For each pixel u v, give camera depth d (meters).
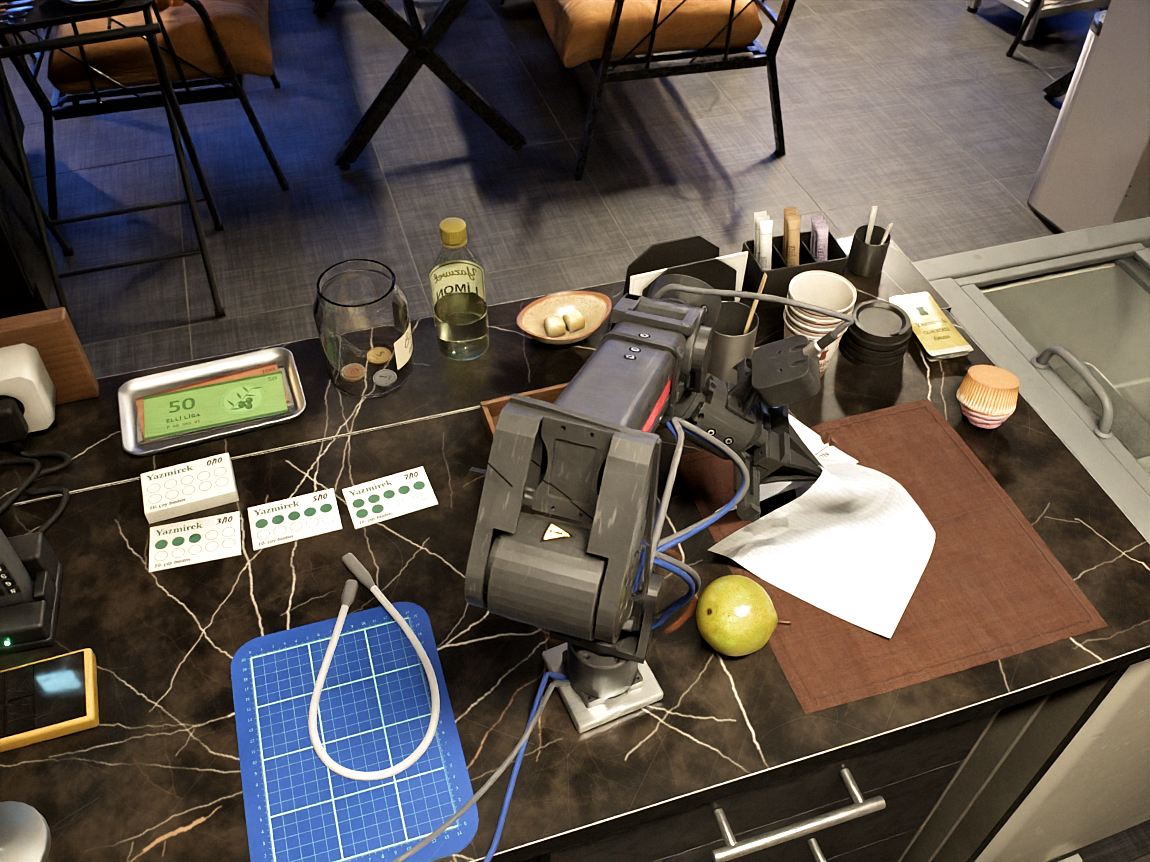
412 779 0.820
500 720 0.860
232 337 2.574
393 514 1.012
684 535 0.757
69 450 1.066
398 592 0.948
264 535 0.991
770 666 0.900
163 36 2.646
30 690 0.850
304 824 0.793
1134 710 1.186
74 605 0.933
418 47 2.896
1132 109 2.597
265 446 1.074
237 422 1.092
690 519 1.014
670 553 0.984
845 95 3.493
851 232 2.933
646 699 0.864
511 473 0.535
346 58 3.623
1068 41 3.838
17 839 0.765
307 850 0.779
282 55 3.634
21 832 0.770
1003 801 1.323
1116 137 2.671
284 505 1.018
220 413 1.098
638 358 0.647
